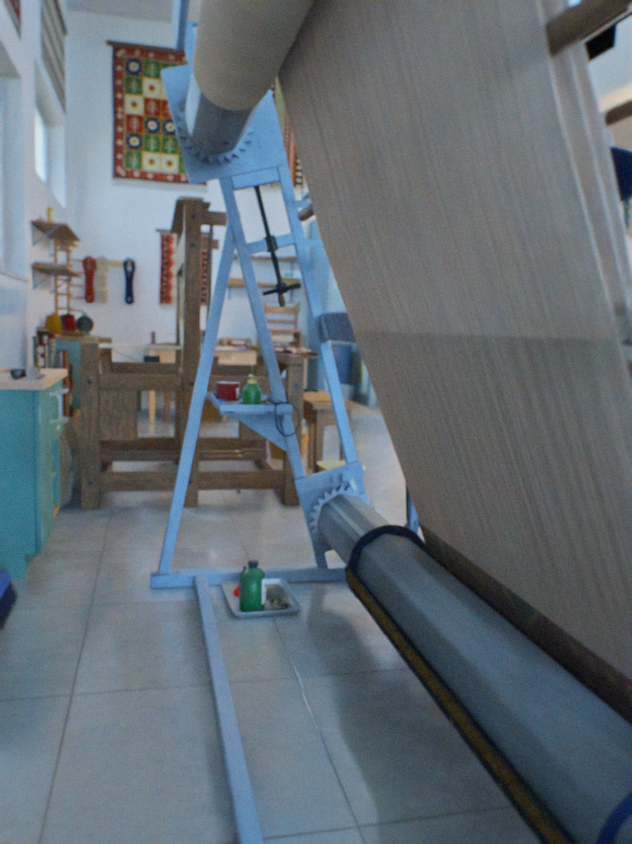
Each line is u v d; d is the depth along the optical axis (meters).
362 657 2.093
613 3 0.689
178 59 6.988
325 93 1.546
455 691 1.437
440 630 1.555
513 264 1.033
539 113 0.842
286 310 7.166
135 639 2.158
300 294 7.597
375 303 1.719
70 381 4.684
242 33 1.389
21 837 1.318
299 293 7.593
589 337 0.922
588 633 1.289
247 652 2.098
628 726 1.141
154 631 2.219
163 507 3.720
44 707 1.762
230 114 1.928
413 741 1.672
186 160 2.391
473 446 1.469
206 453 4.386
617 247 0.865
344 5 1.297
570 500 1.153
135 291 7.219
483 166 1.005
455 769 1.570
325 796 1.464
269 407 2.239
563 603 1.343
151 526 3.364
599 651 1.275
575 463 1.089
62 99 6.321
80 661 2.006
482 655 1.407
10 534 2.601
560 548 1.260
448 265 1.243
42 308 5.263
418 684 1.944
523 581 1.501
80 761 1.551
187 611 2.383
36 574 2.678
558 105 0.806
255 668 2.002
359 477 2.690
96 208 7.026
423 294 1.405
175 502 2.563
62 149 6.519
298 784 1.499
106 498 3.866
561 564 1.282
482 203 1.049
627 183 1.034
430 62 1.058
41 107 5.984
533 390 1.124
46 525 2.756
